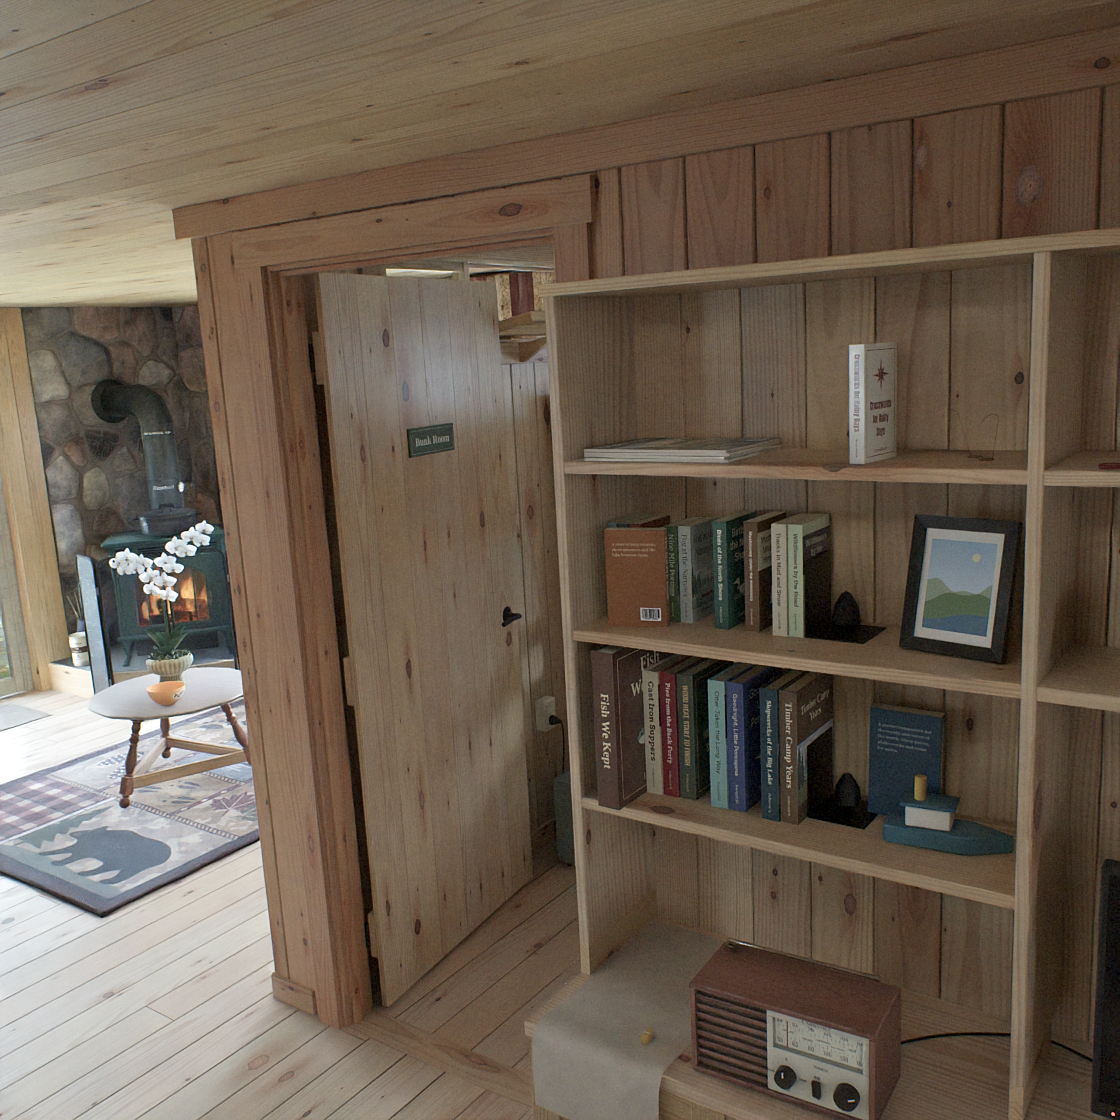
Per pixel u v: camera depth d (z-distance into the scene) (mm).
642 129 1935
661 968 2071
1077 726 1709
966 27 1468
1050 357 1419
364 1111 2635
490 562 3408
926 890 1908
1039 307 1397
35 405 6166
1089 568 1655
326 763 2843
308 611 2757
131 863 4014
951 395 1725
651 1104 1770
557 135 2038
